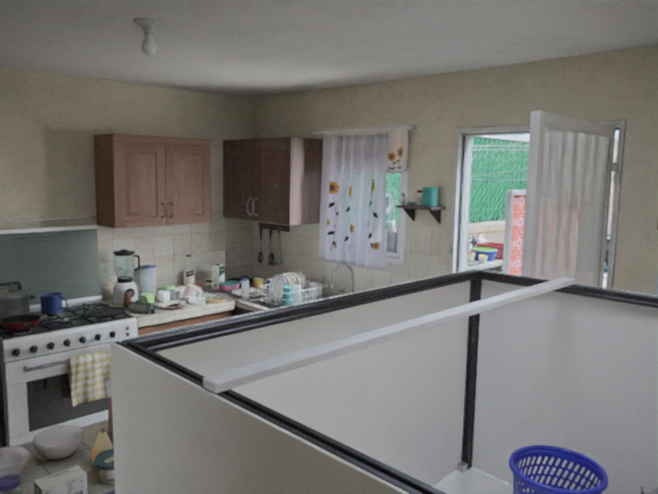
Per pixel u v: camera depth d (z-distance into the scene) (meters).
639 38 2.486
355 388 1.650
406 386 1.829
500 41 2.588
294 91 4.328
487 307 1.422
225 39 2.643
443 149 3.479
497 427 2.039
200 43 2.736
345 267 4.165
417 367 1.861
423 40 2.594
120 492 1.132
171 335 1.171
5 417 3.156
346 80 3.765
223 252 4.748
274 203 4.208
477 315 2.048
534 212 2.148
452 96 3.404
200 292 4.177
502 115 3.182
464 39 2.561
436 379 1.949
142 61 3.222
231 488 0.842
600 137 2.628
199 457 0.901
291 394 1.472
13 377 3.119
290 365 0.967
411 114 3.631
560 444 1.877
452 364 2.012
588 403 1.801
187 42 2.719
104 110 3.940
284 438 0.742
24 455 1.738
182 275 4.501
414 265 3.708
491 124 3.235
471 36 2.503
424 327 1.237
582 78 2.856
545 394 1.900
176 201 4.061
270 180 4.221
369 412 1.708
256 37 2.592
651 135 2.652
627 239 2.763
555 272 2.390
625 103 2.722
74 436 1.895
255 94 4.538
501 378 2.012
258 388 1.391
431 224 3.586
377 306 1.682
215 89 4.295
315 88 4.153
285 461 0.744
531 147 2.132
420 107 3.577
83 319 3.592
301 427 0.756
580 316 1.797
